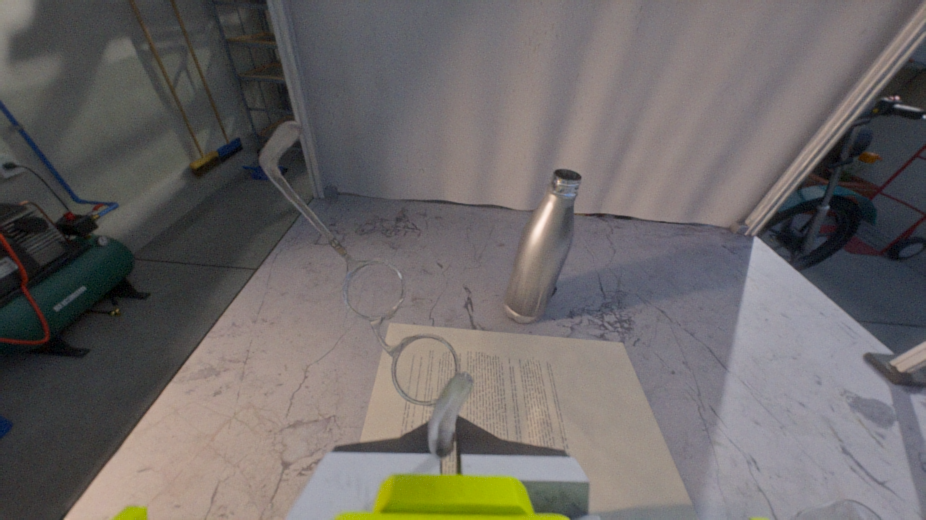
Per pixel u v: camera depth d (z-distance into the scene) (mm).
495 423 447
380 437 423
